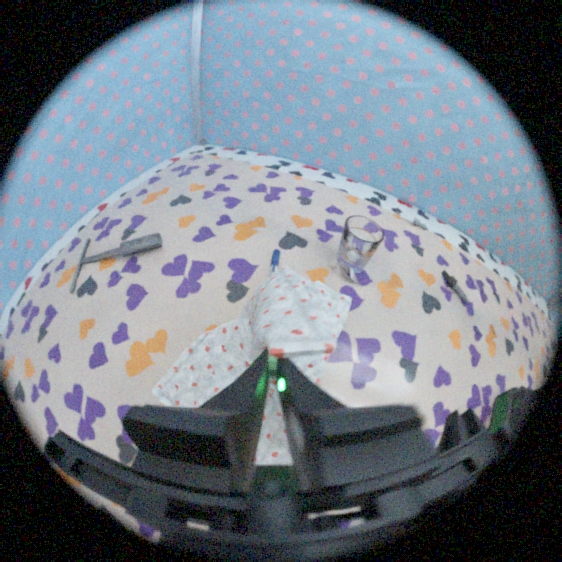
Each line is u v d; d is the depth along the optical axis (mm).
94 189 371
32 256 264
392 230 390
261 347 123
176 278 287
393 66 253
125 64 235
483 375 211
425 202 444
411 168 408
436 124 301
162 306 258
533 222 261
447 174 365
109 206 391
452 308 285
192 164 509
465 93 203
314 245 344
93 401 171
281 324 126
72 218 344
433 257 355
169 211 379
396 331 258
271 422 177
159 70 325
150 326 241
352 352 238
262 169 497
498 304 297
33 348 183
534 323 267
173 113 461
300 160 534
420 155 374
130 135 386
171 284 281
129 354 216
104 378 191
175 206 389
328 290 271
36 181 214
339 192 456
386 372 224
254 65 369
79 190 333
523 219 283
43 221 269
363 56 265
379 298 290
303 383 81
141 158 457
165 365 215
